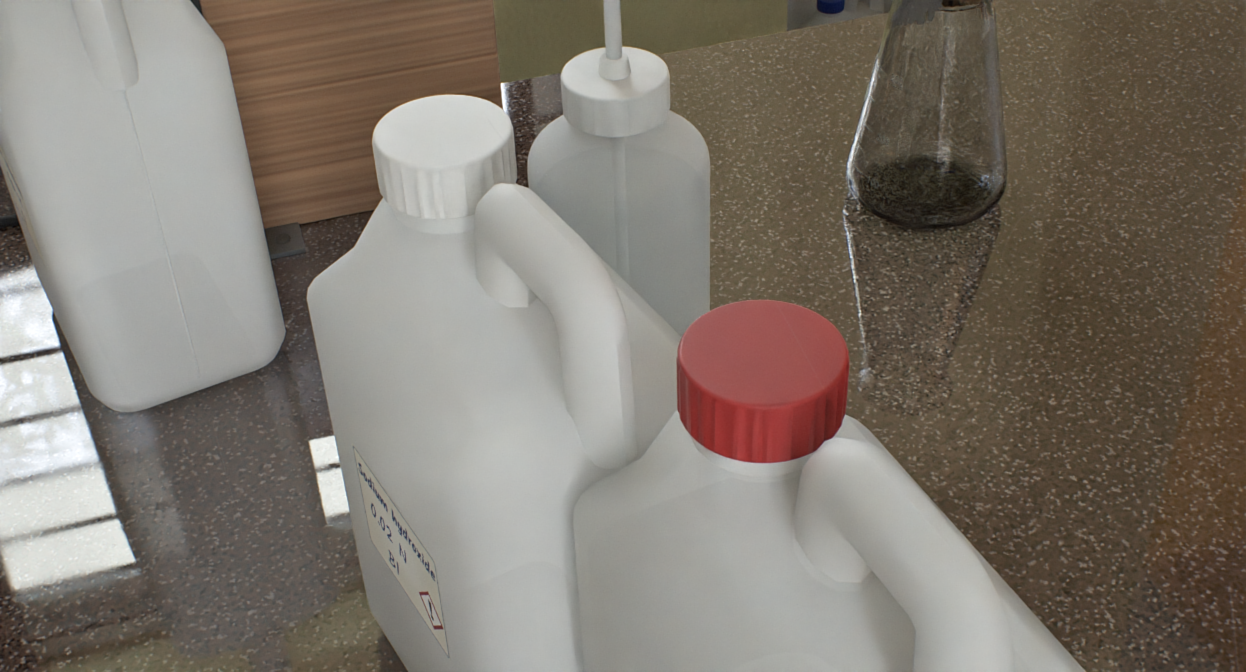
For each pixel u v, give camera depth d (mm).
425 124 483
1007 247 799
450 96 496
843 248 803
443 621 503
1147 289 768
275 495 678
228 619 625
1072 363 727
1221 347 732
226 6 751
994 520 652
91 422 720
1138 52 946
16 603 636
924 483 670
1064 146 869
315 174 820
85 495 683
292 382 736
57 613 631
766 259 798
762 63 952
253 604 631
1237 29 964
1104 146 868
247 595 635
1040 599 618
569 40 2220
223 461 696
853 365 732
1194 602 614
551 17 2190
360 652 610
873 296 771
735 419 382
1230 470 670
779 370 388
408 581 527
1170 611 611
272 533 661
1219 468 671
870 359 735
